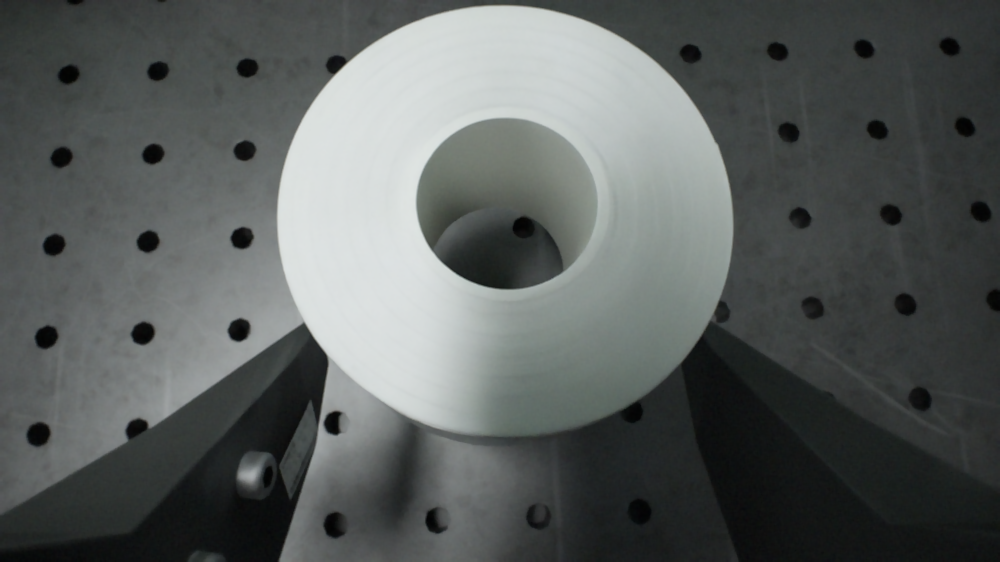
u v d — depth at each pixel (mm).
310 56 211
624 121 106
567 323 98
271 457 97
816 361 194
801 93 210
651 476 188
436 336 98
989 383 193
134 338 195
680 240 102
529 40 109
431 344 98
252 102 208
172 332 194
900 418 191
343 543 184
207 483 86
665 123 106
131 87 208
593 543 184
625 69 108
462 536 184
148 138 205
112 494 78
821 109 209
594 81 107
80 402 190
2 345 193
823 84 211
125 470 83
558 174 116
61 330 194
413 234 100
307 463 117
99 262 198
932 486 76
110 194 202
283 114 207
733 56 212
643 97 107
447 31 109
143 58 210
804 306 207
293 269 100
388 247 100
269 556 105
